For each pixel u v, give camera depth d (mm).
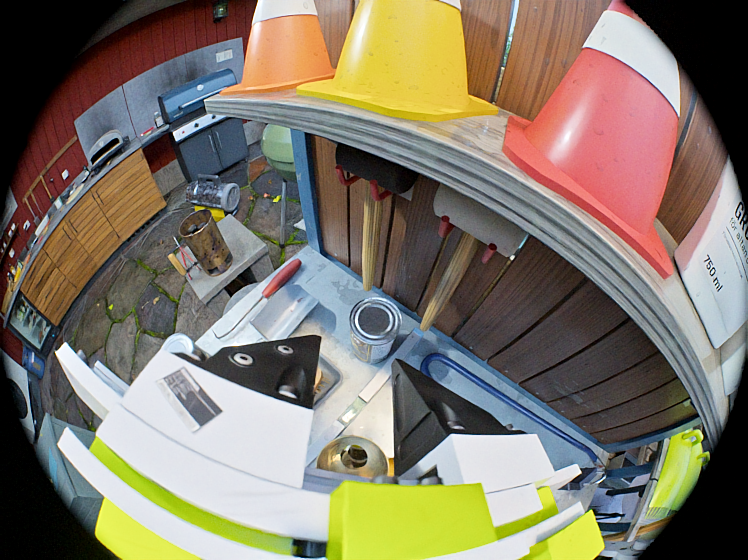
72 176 819
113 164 1027
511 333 374
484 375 467
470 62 156
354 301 552
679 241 97
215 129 1797
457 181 101
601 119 57
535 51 107
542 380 386
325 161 395
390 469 333
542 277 271
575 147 76
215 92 1463
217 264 951
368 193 317
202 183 1578
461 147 90
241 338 480
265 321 483
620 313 202
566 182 79
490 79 159
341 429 357
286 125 144
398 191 273
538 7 65
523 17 84
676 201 83
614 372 245
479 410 84
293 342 94
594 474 240
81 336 1022
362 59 107
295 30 132
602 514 356
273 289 533
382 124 103
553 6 53
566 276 243
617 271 68
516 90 151
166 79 1204
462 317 438
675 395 137
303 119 131
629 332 199
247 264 1079
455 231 326
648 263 65
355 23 94
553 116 83
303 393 60
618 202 70
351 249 535
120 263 1514
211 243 865
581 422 363
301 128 138
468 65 160
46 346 685
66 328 994
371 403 429
